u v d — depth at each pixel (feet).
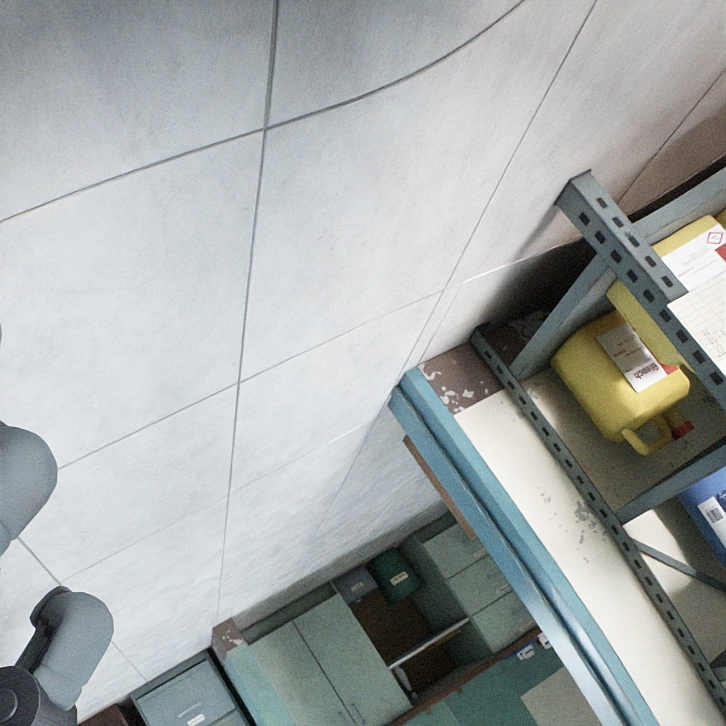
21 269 1.622
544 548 3.717
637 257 2.655
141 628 6.313
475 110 1.990
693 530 3.879
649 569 3.581
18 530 0.334
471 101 1.944
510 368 3.819
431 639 11.290
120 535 3.765
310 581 9.950
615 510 3.843
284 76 1.495
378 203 2.194
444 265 2.909
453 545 11.467
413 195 2.250
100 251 1.726
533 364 3.708
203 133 1.521
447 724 12.325
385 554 11.693
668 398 3.416
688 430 3.538
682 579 3.777
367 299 2.834
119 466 2.978
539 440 3.910
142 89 1.333
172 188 1.647
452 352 4.011
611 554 3.761
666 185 3.460
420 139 1.968
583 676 3.782
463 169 2.244
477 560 11.508
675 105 2.798
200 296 2.173
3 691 0.339
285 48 1.440
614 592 3.698
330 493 5.639
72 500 3.024
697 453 4.043
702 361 2.618
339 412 3.946
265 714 8.499
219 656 9.944
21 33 1.164
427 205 2.359
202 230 1.872
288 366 3.013
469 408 3.914
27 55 1.186
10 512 0.320
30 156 1.329
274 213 1.969
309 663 10.642
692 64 2.638
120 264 1.820
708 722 3.554
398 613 12.886
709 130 3.230
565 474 3.868
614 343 3.454
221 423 3.167
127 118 1.372
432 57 1.715
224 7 1.307
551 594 3.734
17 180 1.364
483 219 2.674
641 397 3.386
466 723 12.369
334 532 7.393
